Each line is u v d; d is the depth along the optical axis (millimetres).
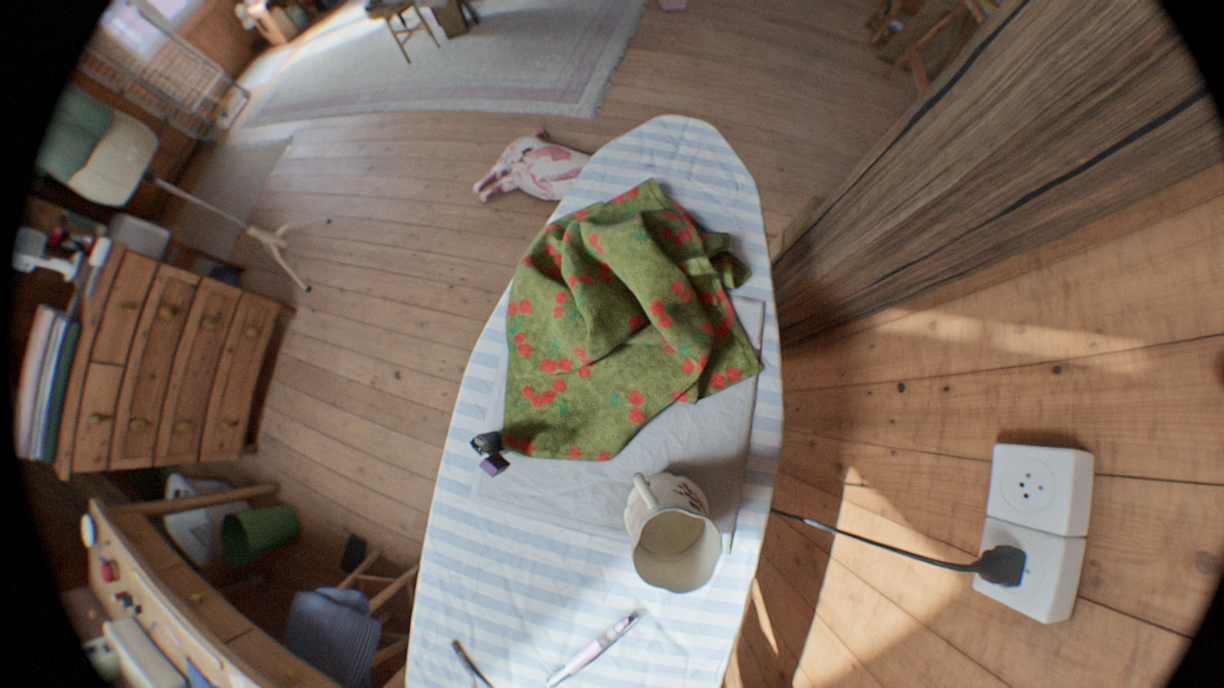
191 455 779
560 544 285
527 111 1466
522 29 1642
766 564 640
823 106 1492
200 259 1347
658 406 294
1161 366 104
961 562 236
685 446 303
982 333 282
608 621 269
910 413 373
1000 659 154
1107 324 148
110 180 395
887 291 411
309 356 1215
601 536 287
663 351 309
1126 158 103
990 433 249
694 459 301
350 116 1531
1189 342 85
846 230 368
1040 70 110
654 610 271
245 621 449
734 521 288
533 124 1452
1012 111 139
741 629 638
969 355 296
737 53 1579
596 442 298
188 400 772
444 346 1221
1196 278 81
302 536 1046
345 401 1174
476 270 1286
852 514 433
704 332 294
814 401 641
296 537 1034
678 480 270
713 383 311
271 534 903
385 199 1377
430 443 1145
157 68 1005
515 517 290
